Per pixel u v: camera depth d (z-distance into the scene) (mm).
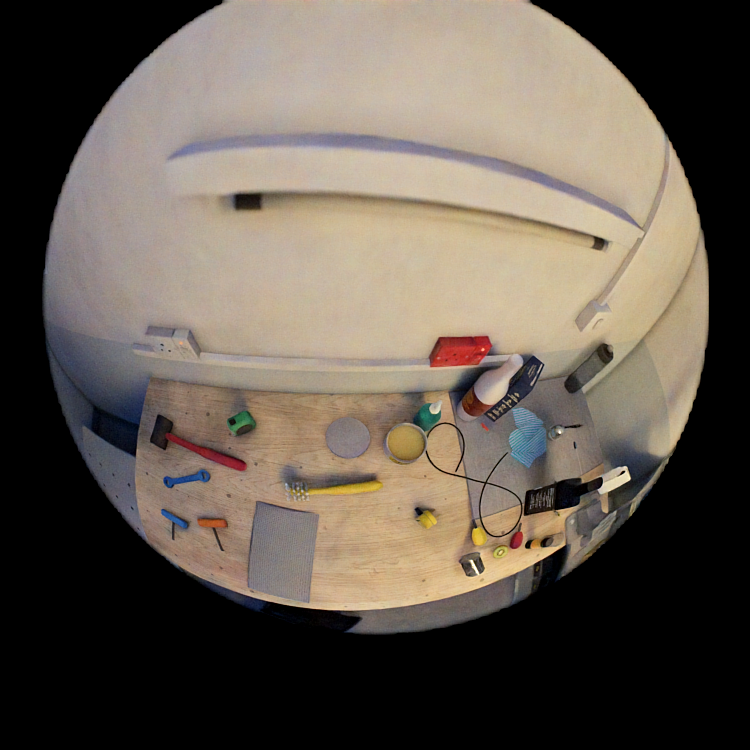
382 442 676
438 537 503
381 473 618
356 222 375
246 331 526
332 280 449
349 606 329
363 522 523
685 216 341
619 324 681
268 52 195
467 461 655
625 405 870
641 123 213
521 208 304
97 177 227
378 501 565
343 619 621
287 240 385
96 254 328
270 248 391
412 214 325
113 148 209
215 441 594
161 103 198
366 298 486
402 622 614
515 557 434
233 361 573
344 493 552
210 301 456
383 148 256
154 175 270
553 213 309
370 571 425
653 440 588
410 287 476
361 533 501
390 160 257
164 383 661
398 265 438
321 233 383
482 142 298
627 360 915
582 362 838
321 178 264
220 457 543
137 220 311
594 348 770
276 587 338
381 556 460
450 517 543
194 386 683
